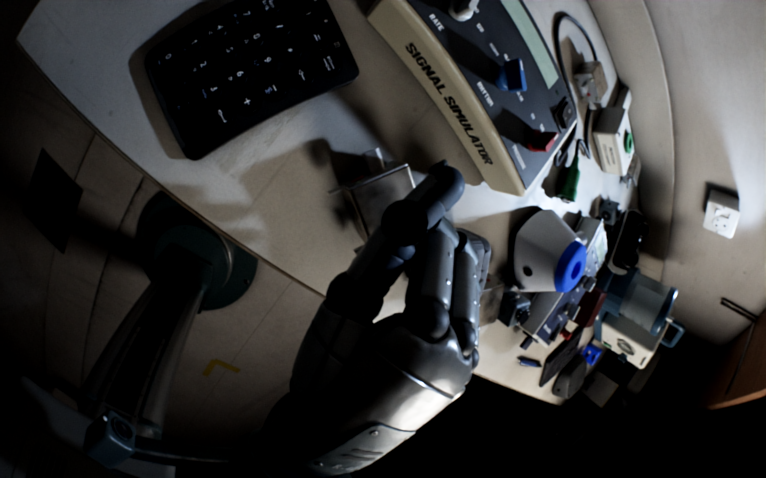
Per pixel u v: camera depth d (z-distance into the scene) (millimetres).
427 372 80
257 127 152
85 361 773
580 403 1002
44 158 481
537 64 159
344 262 207
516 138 172
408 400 80
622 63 260
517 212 266
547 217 258
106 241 744
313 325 92
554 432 1877
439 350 81
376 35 157
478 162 207
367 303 90
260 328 1151
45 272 589
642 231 319
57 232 601
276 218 176
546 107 175
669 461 769
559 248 232
